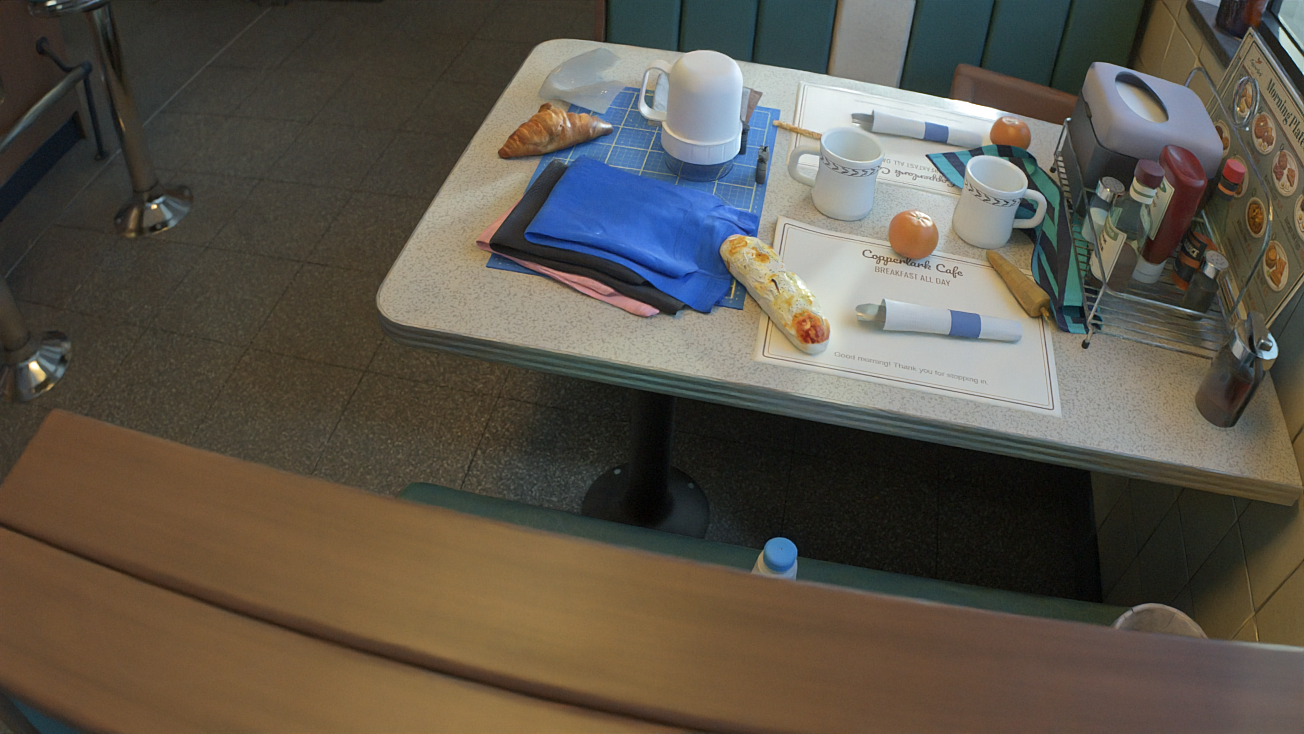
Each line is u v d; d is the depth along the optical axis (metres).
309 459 1.839
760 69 1.465
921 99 1.434
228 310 2.126
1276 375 1.064
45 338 1.991
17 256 2.257
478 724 0.424
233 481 0.512
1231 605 1.074
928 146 1.335
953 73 1.811
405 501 0.512
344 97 2.800
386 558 0.485
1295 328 1.025
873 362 1.023
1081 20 1.659
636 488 1.692
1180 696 0.435
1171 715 0.427
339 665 0.440
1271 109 1.013
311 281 2.203
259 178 2.497
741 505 1.812
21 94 2.290
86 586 0.455
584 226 1.099
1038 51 1.729
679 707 0.436
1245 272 1.022
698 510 1.784
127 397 1.925
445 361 2.039
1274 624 0.950
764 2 1.805
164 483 0.508
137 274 2.209
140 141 2.211
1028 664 0.452
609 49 1.490
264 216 2.377
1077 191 1.166
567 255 1.074
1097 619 1.128
